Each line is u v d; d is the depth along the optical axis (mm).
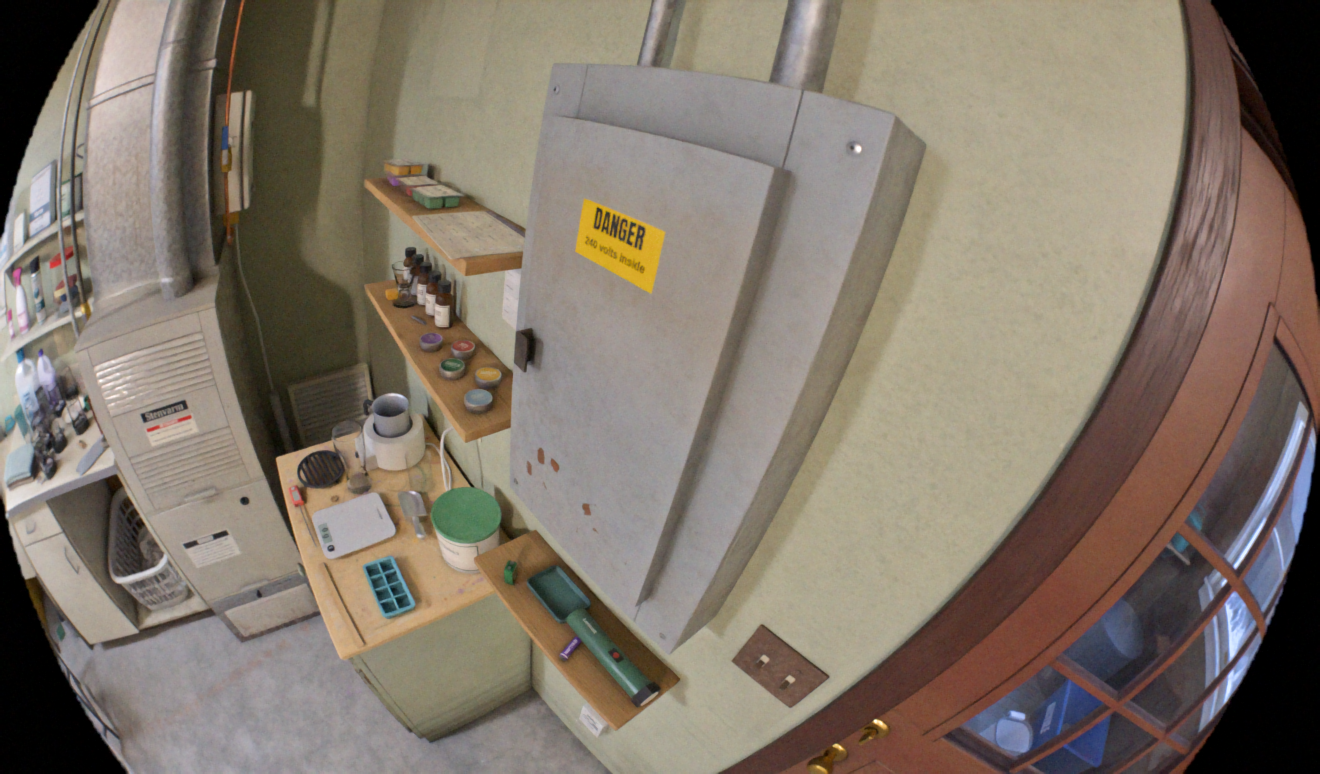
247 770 635
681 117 326
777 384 326
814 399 349
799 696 492
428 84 874
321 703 1031
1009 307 272
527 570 816
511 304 757
